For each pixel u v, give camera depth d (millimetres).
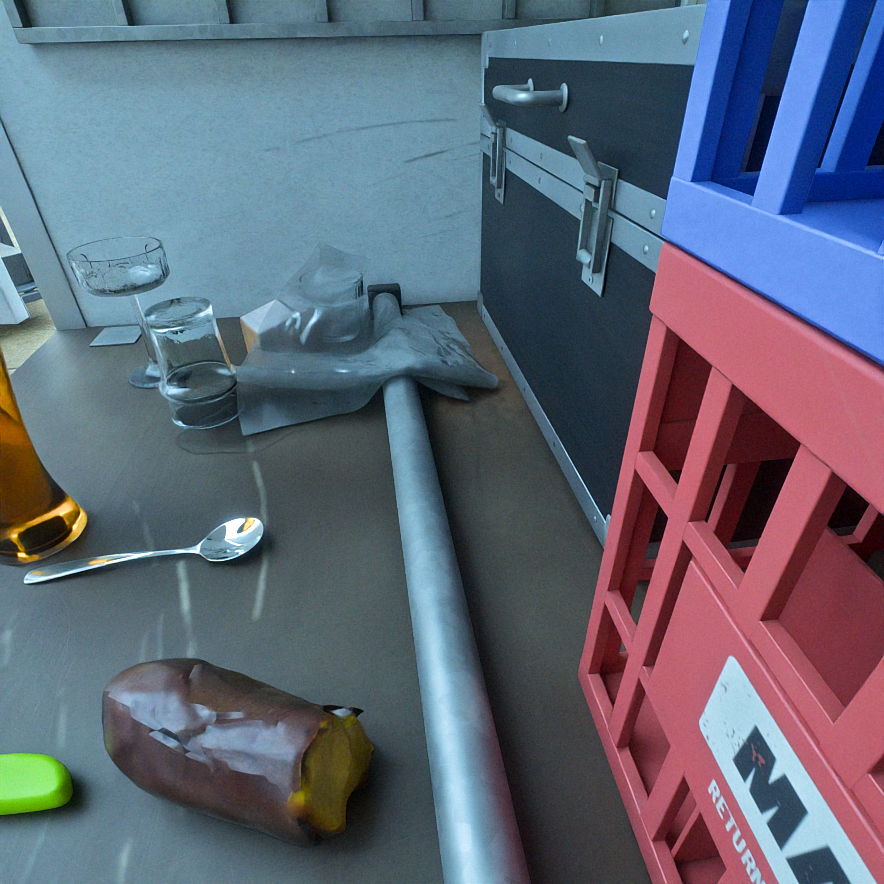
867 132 178
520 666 359
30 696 348
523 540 450
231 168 731
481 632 380
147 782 273
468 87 715
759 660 166
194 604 404
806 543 148
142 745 273
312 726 272
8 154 686
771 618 166
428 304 870
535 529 460
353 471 528
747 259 151
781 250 139
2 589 419
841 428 126
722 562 185
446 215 801
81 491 511
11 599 411
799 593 290
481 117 679
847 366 123
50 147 691
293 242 794
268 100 694
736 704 178
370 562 434
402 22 650
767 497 382
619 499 260
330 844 280
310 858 276
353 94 702
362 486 510
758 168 253
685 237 179
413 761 312
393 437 512
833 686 273
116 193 729
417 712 335
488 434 575
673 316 193
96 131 688
